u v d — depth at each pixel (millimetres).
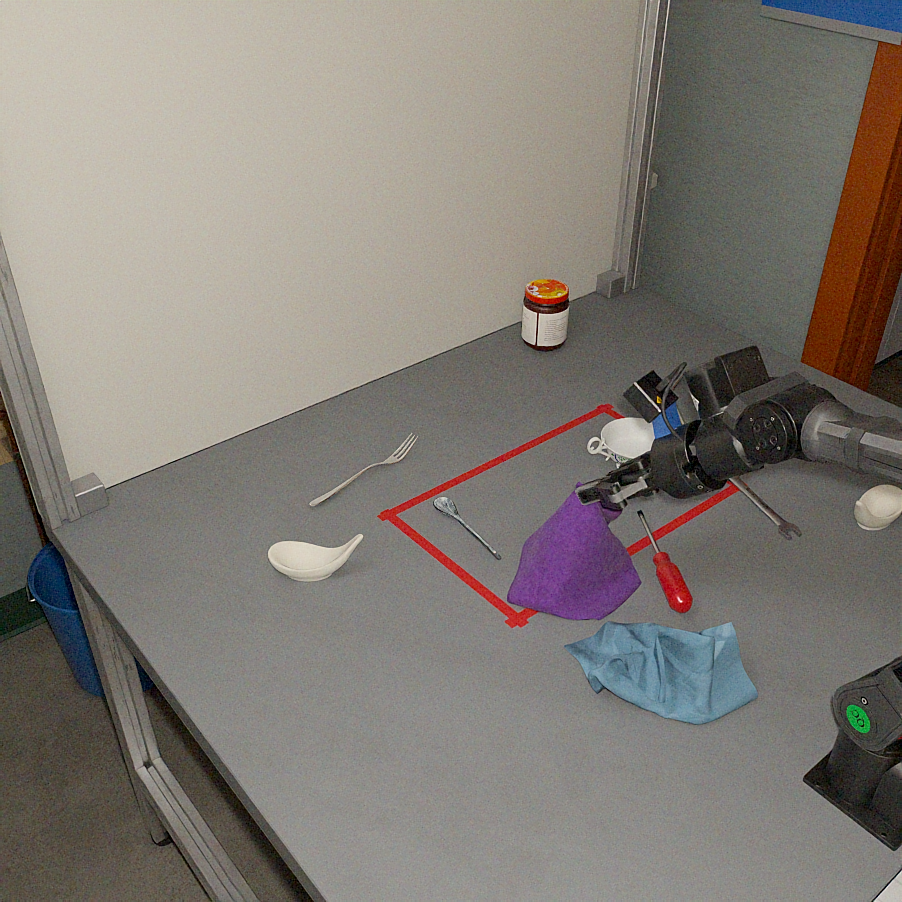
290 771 965
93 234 1160
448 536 1257
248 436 1440
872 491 1300
